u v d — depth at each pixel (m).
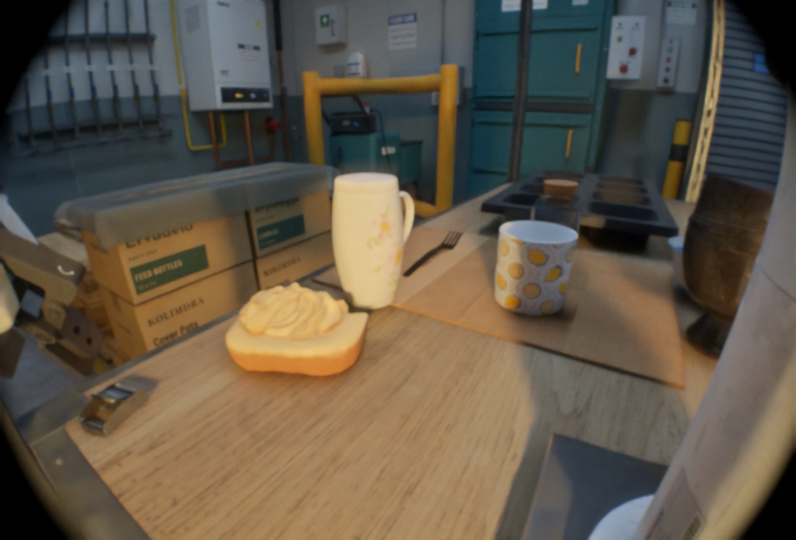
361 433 0.255
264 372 0.316
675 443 0.236
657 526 0.113
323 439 0.250
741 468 0.079
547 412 0.271
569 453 0.217
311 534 0.187
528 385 0.300
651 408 0.269
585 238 0.660
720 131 2.308
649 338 0.352
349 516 0.198
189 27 2.839
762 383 0.077
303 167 1.481
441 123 1.695
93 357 0.205
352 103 3.868
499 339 0.363
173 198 0.970
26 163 2.200
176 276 1.022
